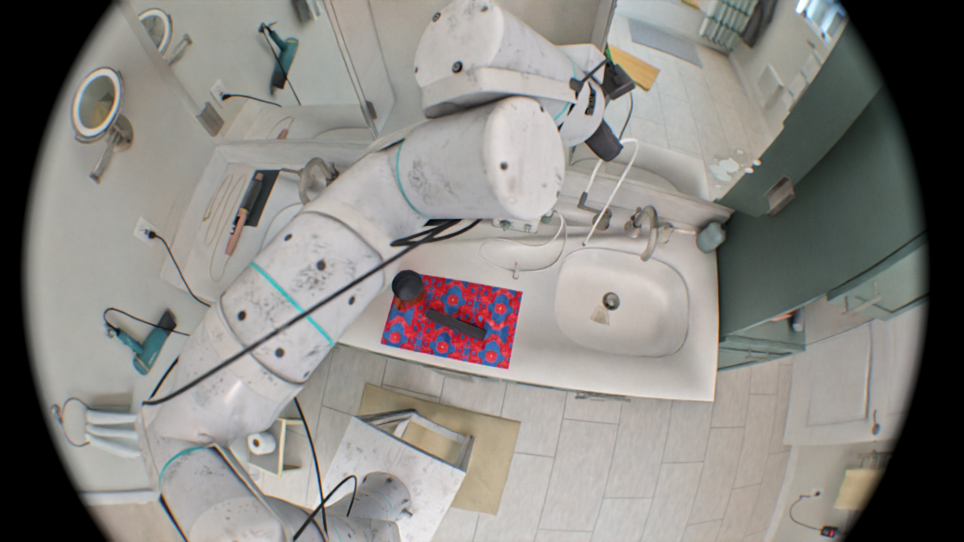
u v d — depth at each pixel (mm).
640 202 943
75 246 438
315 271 246
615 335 1036
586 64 305
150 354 754
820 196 456
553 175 279
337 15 429
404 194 317
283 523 181
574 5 457
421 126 302
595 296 1083
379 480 782
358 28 507
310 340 245
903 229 186
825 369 1210
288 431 1605
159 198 807
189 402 194
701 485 1418
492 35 211
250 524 155
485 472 1532
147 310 811
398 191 317
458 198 277
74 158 360
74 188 393
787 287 578
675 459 1493
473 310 906
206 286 952
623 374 838
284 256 242
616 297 1063
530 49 238
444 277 938
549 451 1561
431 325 896
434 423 1490
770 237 666
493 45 214
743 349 912
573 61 315
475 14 214
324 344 261
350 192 279
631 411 1603
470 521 1448
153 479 150
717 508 1346
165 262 881
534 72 251
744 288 772
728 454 1460
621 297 1078
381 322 903
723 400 1575
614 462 1519
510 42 222
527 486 1504
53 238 332
